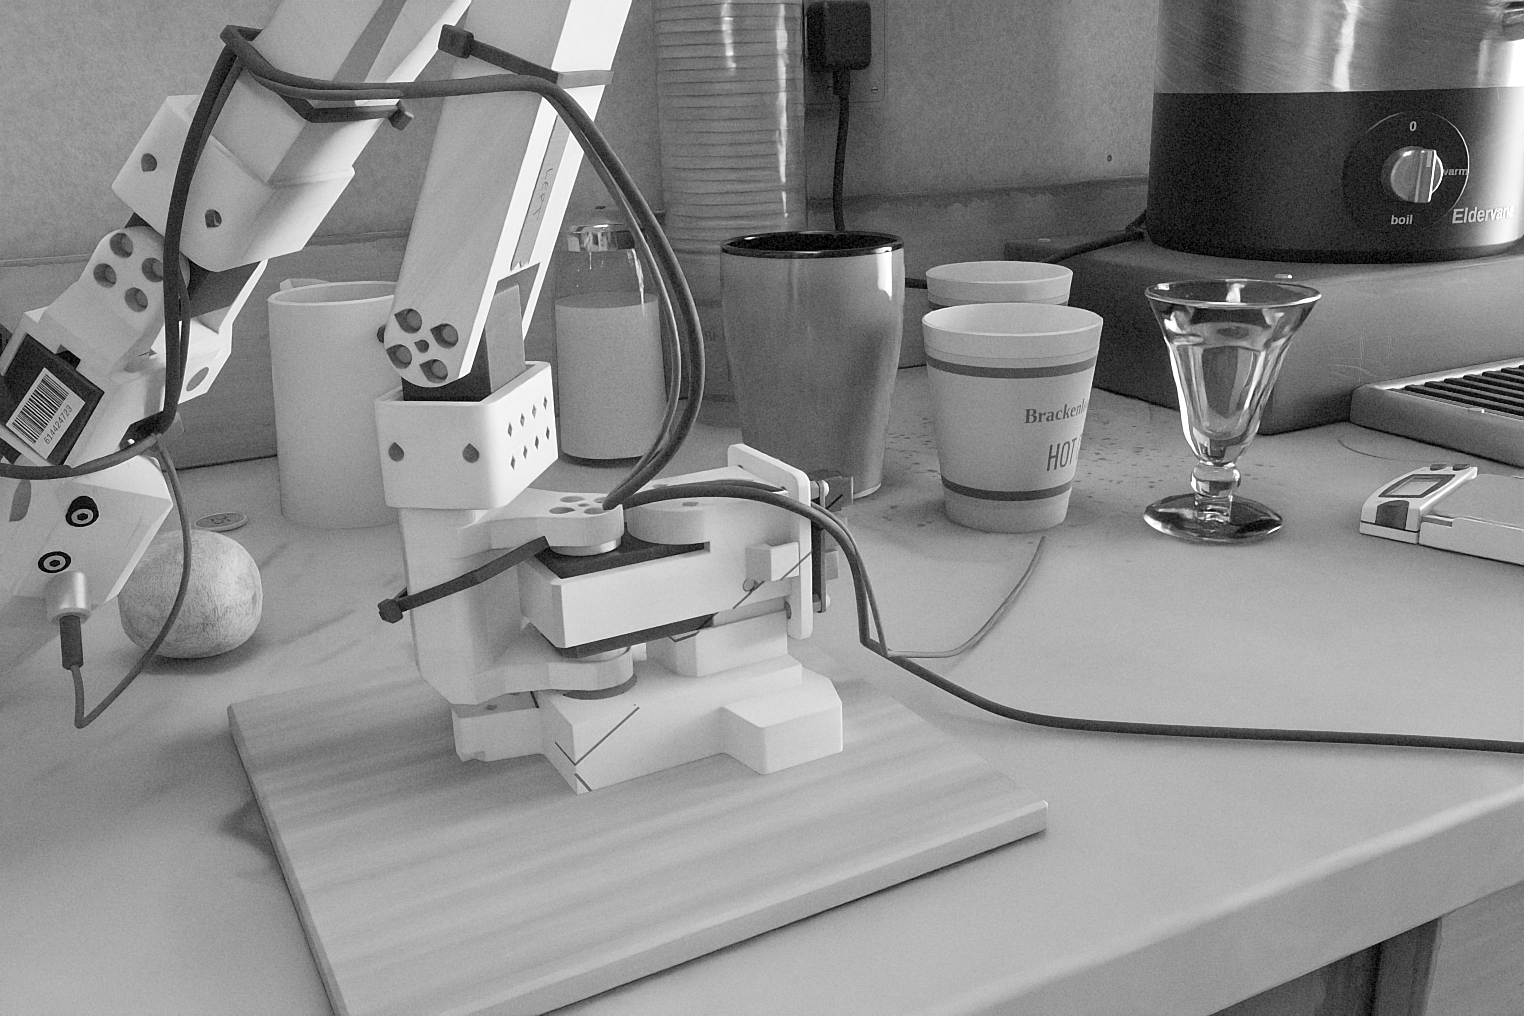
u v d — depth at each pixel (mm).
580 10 311
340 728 409
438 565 356
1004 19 903
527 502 372
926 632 491
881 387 627
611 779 371
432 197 321
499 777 377
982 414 572
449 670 366
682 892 321
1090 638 482
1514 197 772
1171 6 812
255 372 733
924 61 884
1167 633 484
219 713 444
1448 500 570
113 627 518
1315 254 768
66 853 365
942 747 386
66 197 683
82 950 323
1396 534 568
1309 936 347
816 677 399
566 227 681
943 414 589
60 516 358
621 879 327
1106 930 319
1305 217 763
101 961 319
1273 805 371
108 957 320
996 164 931
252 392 735
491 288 331
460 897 322
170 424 381
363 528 625
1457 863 369
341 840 348
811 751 380
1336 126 743
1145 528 594
